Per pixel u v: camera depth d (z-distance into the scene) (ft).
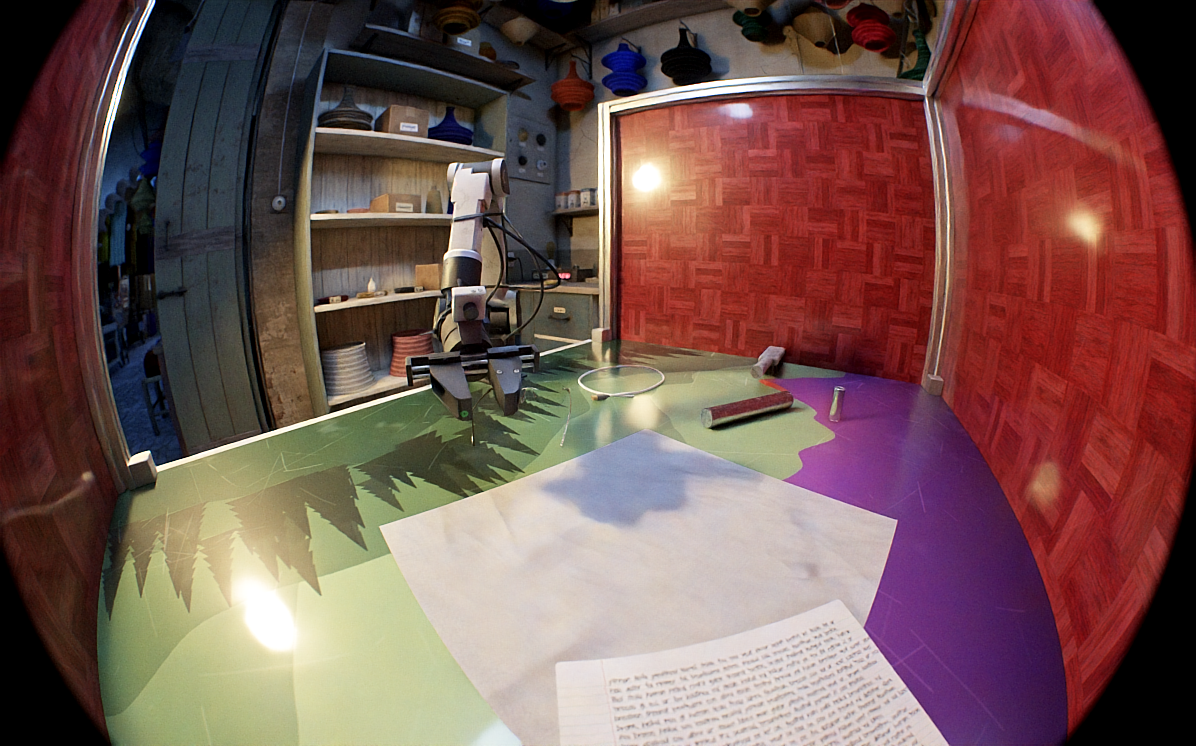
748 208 2.862
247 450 1.331
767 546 0.940
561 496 1.251
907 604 0.590
